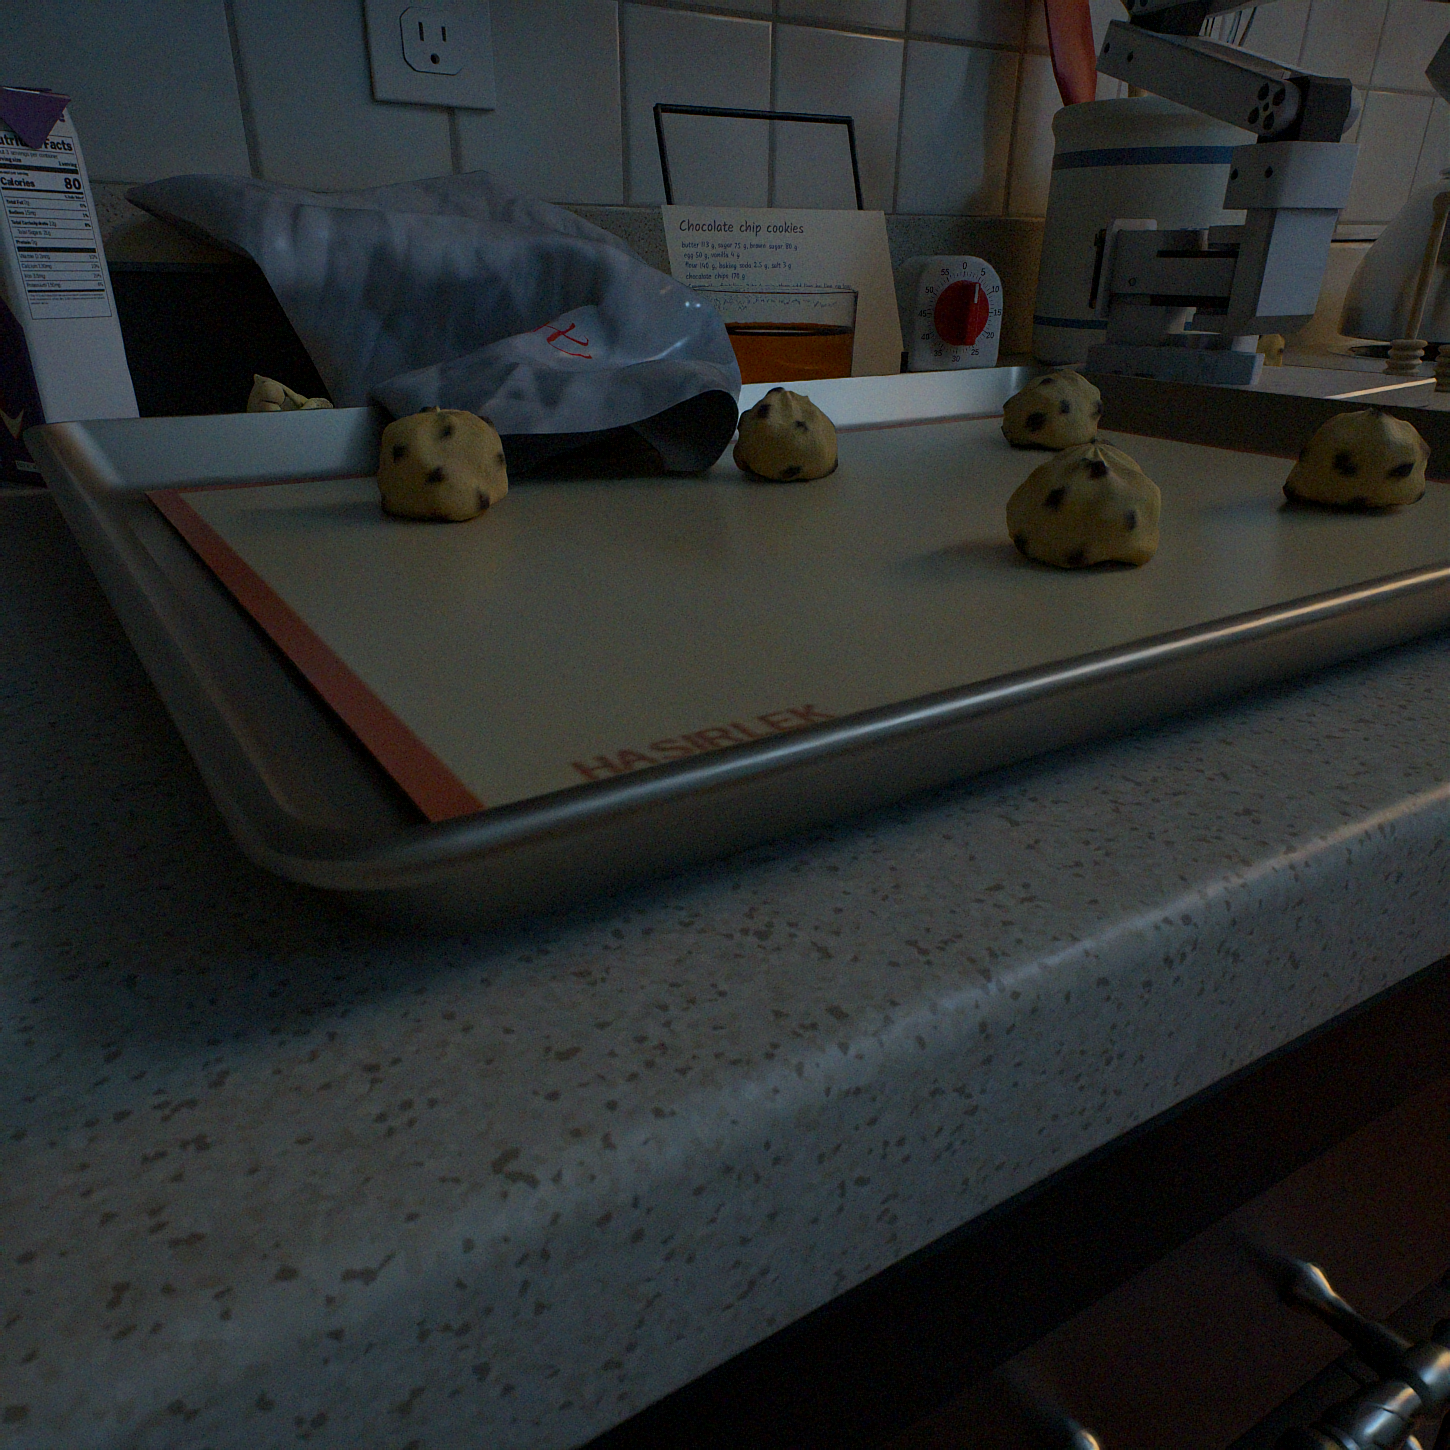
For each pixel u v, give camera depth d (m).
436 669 0.220
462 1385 0.108
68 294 0.374
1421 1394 0.237
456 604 0.259
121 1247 0.100
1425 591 0.217
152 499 0.354
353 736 0.198
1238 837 0.172
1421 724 0.214
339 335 0.443
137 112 0.572
